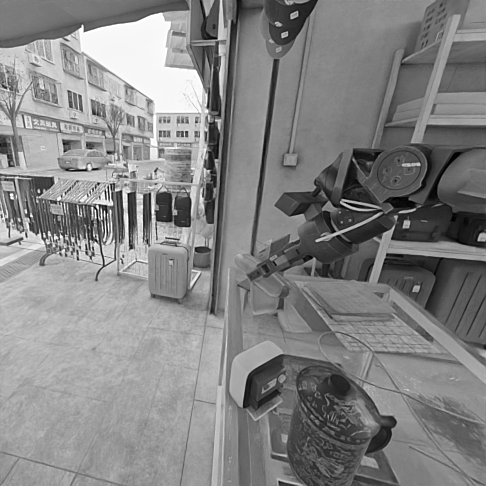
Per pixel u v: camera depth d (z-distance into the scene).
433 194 0.236
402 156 0.246
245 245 1.864
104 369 1.483
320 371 0.306
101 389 1.358
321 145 1.697
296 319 0.585
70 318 1.925
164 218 2.208
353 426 0.247
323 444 0.260
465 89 1.466
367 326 0.569
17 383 1.379
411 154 0.238
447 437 0.348
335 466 0.261
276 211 1.890
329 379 0.278
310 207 0.360
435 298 1.600
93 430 1.158
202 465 1.039
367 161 0.320
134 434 1.146
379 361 0.472
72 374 1.444
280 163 1.781
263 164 1.953
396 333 0.549
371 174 0.278
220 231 1.831
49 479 0.981
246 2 1.361
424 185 0.231
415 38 1.438
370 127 1.613
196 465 1.039
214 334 1.798
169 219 2.223
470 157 0.208
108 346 1.659
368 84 1.545
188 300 2.206
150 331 1.810
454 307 1.534
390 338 0.533
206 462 1.050
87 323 1.874
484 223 1.403
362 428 0.246
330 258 0.338
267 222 1.929
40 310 2.012
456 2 1.162
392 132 1.599
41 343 1.668
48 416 1.213
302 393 0.282
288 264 0.340
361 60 1.515
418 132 1.236
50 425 1.173
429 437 0.346
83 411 1.241
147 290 2.347
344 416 0.253
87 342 1.688
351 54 1.515
